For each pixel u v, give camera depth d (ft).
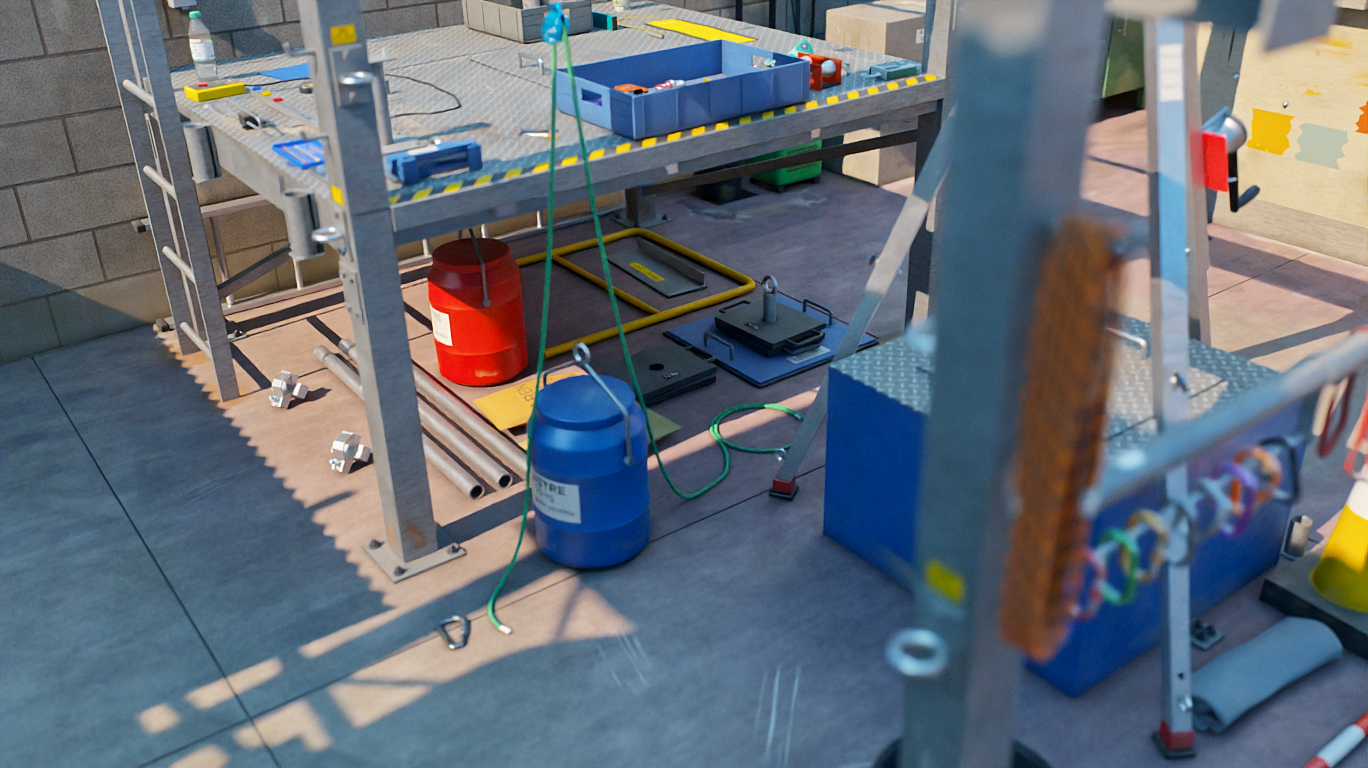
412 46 13.924
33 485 11.517
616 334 14.103
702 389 12.917
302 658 9.191
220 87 11.912
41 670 9.149
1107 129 21.214
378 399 9.465
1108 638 8.572
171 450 12.041
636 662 9.054
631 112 10.154
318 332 14.454
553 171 8.928
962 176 3.908
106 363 13.840
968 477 4.294
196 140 11.110
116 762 8.283
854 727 8.398
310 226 9.400
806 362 13.296
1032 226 3.820
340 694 8.825
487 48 13.734
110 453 12.018
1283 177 15.973
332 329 14.521
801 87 11.138
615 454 9.601
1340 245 15.626
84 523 10.914
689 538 10.468
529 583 9.953
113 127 13.735
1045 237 3.882
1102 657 8.624
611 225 17.507
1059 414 3.912
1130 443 8.522
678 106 10.382
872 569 10.009
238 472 11.634
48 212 13.648
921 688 4.874
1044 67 3.575
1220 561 9.250
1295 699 8.546
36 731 8.571
